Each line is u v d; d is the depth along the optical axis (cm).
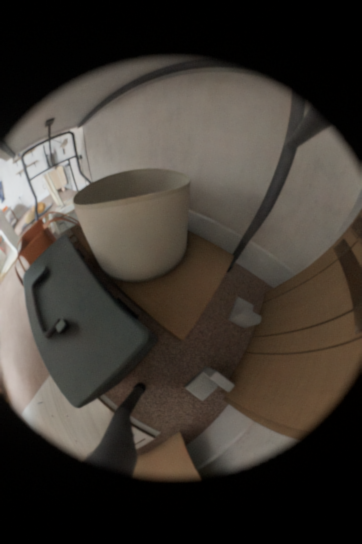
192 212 45.6
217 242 47.7
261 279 43.4
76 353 11.4
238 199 31.7
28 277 17.0
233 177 27.5
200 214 44.9
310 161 7.9
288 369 10.4
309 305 15.3
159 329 31.9
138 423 13.2
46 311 13.9
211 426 12.4
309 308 14.9
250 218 33.2
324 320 9.1
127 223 17.0
